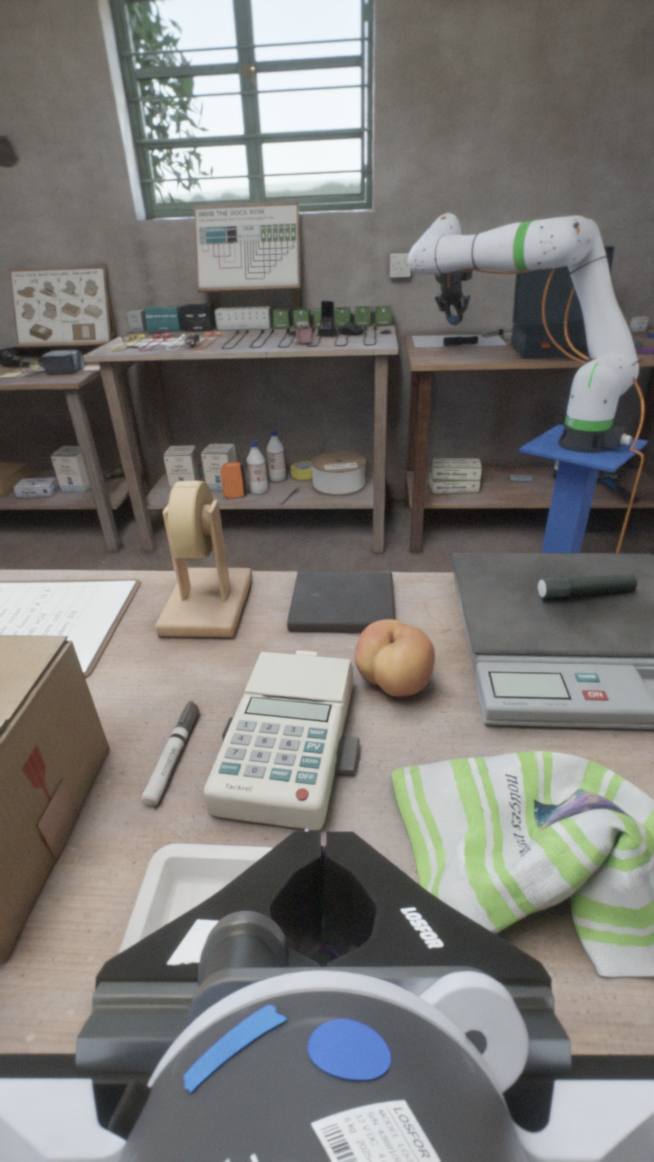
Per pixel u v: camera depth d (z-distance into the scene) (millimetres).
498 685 635
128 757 610
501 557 836
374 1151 57
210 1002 90
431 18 2101
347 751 591
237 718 596
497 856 462
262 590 867
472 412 2860
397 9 2094
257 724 588
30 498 2850
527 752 557
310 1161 55
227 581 814
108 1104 95
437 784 532
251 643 762
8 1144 86
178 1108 68
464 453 2975
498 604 740
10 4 2162
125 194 2464
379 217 2445
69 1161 81
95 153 2393
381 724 636
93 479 2585
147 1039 97
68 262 2622
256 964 98
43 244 2590
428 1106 65
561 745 603
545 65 2149
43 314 2646
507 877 424
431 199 2398
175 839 529
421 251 1886
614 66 2137
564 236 1612
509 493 2694
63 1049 399
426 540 2771
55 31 2194
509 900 422
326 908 167
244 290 2490
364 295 2610
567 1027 399
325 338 2370
